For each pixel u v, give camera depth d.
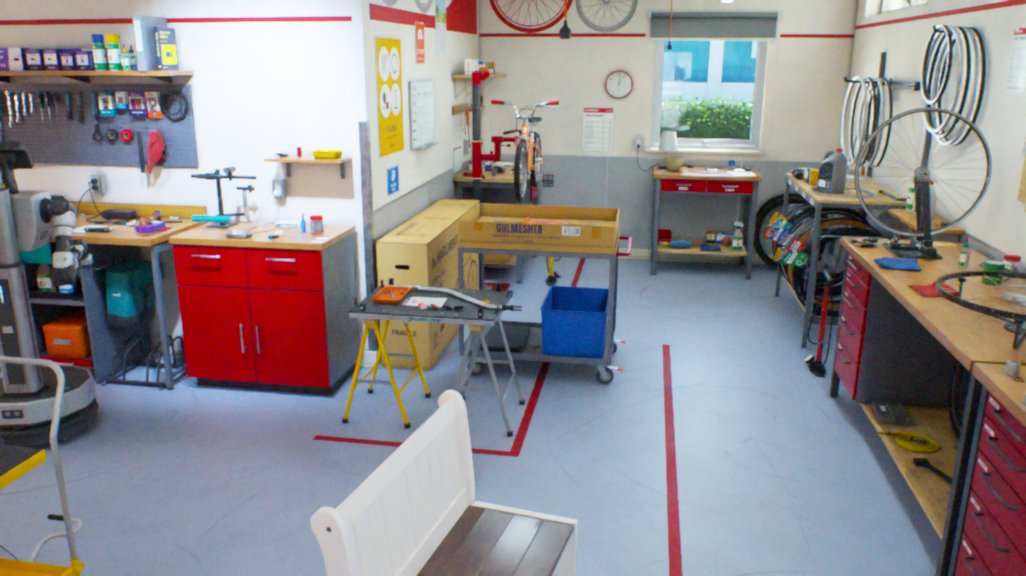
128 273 4.613
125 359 4.704
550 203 7.732
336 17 4.459
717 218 7.506
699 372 4.939
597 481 3.658
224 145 4.774
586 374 4.902
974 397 2.634
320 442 4.016
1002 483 2.377
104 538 3.194
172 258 5.036
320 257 4.289
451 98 6.518
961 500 2.735
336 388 4.650
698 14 7.005
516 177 5.765
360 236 4.785
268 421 4.244
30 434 3.850
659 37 7.146
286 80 4.604
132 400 4.492
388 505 2.071
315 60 4.545
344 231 4.573
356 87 4.547
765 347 5.373
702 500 3.501
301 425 4.201
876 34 6.202
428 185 5.953
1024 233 3.615
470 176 6.710
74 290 4.701
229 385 4.679
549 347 4.757
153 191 4.934
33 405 3.830
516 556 2.278
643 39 7.192
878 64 6.112
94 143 4.892
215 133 4.764
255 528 3.274
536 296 6.507
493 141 6.272
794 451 3.942
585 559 3.084
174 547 3.141
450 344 5.406
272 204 4.678
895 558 3.089
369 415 4.324
